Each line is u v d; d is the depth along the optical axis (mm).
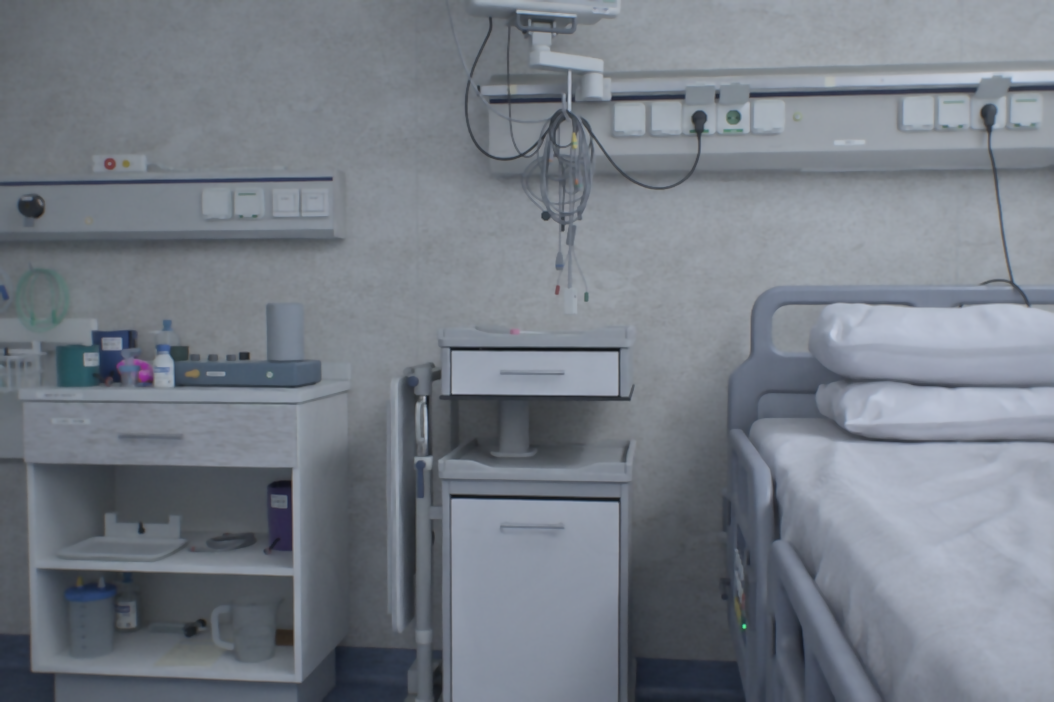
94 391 2556
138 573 2993
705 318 2786
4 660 3062
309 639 2599
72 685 2668
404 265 2874
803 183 2741
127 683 2650
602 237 2808
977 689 762
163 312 2961
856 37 2709
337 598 2827
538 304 2836
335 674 2911
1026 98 2558
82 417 2559
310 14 2872
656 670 2842
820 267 2746
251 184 2821
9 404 2996
